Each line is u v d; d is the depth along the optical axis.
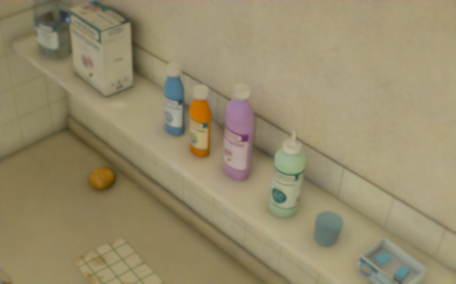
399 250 1.309
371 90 1.303
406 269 1.268
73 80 1.906
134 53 1.928
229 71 1.631
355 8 1.238
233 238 1.971
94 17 1.753
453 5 1.067
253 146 1.672
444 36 1.110
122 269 1.916
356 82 1.325
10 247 1.958
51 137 2.463
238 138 1.464
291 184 1.376
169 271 1.925
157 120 1.749
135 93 1.860
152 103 1.819
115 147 2.317
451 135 1.195
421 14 1.127
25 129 2.362
